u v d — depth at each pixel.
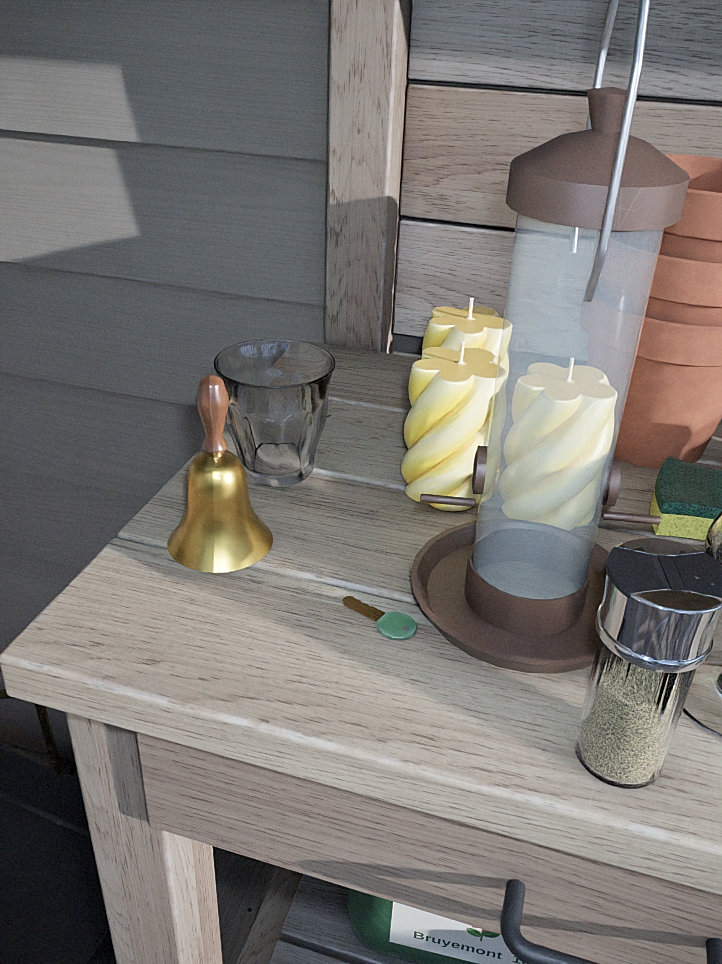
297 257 0.902
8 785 1.390
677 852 0.378
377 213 0.780
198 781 0.478
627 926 0.431
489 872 0.442
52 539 1.230
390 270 0.830
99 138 0.898
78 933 1.207
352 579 0.526
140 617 0.488
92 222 0.955
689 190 0.538
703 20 0.670
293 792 0.458
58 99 0.893
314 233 0.886
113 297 1.002
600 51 0.400
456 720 0.429
